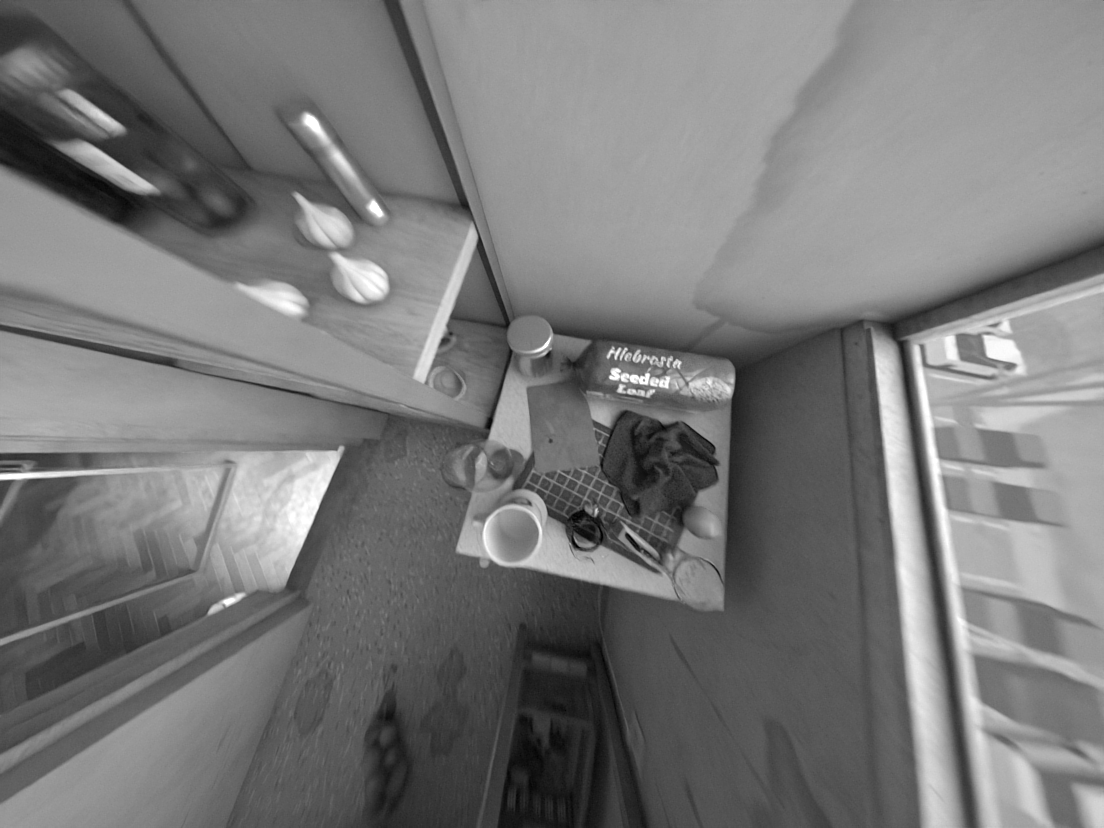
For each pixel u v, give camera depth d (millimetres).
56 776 547
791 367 461
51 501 1219
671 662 616
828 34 150
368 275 243
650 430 489
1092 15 131
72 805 577
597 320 512
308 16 183
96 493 1231
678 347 557
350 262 236
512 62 186
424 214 301
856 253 276
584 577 435
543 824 782
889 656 271
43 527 1190
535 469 475
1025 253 244
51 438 499
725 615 487
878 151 195
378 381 198
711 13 151
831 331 402
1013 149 181
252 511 1224
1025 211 213
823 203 236
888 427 327
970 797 235
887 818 249
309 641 1097
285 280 275
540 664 963
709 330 471
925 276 286
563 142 228
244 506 1227
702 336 495
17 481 1220
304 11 181
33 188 65
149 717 674
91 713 623
